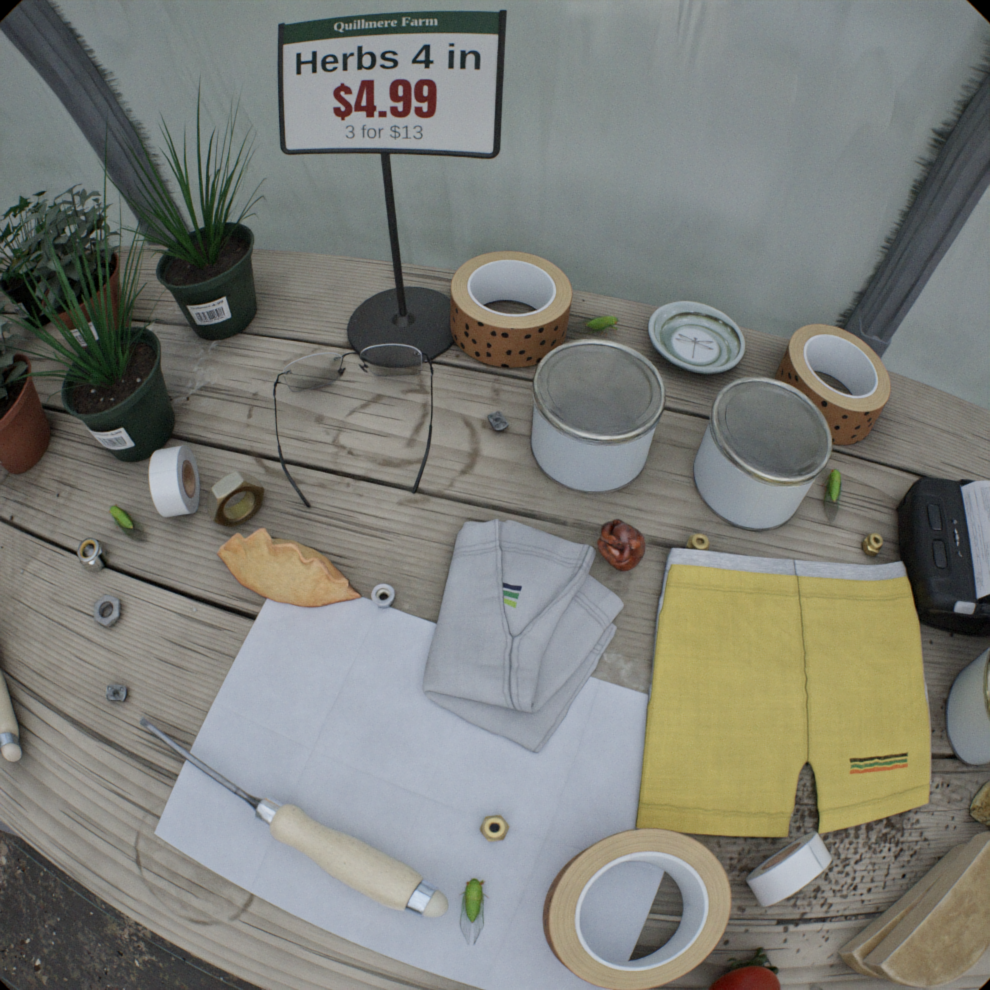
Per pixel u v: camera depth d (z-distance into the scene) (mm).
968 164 478
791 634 480
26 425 540
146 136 875
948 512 485
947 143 514
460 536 523
